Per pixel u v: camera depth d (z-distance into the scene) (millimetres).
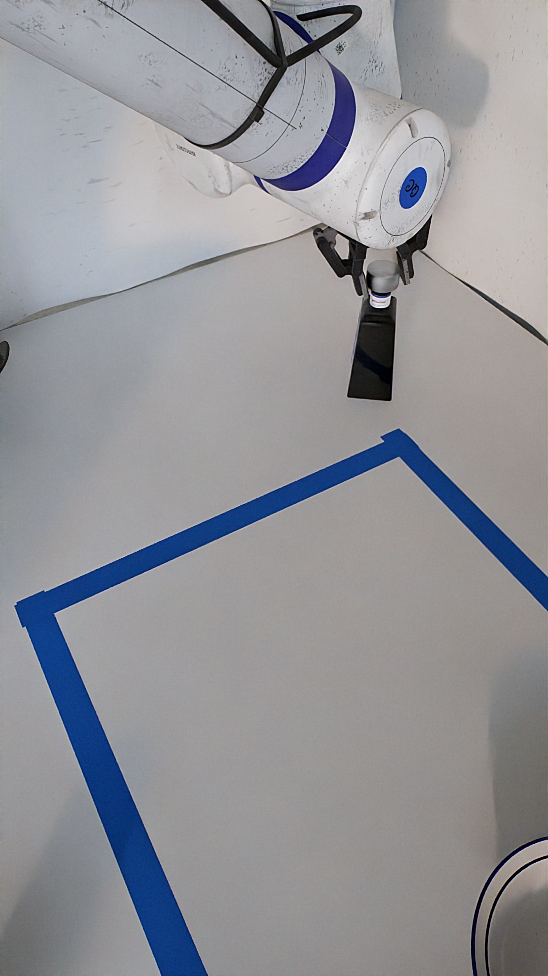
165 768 637
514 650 708
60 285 1094
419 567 776
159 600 754
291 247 1216
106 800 620
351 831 600
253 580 768
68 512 836
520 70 893
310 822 605
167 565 783
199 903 566
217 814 611
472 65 955
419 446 897
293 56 408
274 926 555
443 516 822
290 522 820
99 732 660
